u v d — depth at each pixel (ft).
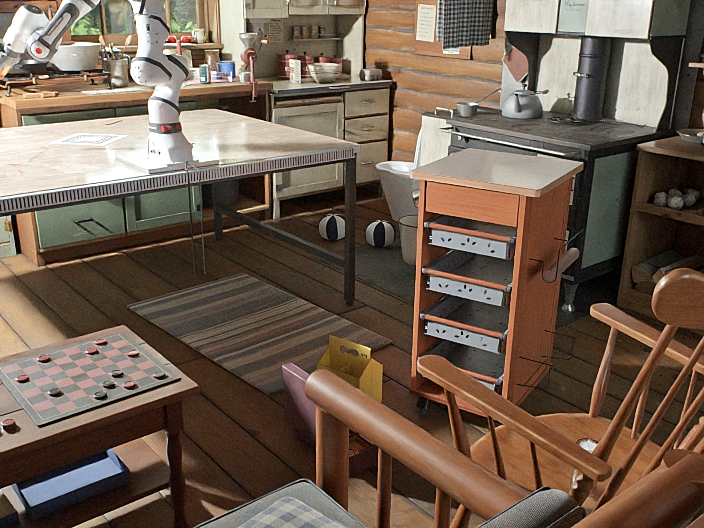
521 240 7.353
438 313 8.555
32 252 13.144
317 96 16.008
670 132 11.708
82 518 6.119
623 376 9.599
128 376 6.287
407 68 16.575
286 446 8.028
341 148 10.562
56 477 6.607
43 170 9.006
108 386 6.097
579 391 9.223
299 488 5.181
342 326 10.829
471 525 6.867
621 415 4.084
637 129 11.720
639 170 10.999
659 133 11.505
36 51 9.044
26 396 5.958
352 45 17.617
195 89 13.820
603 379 6.058
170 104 9.146
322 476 5.274
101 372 6.347
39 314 11.183
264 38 16.781
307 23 17.387
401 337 10.599
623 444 5.784
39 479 6.577
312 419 7.632
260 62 16.887
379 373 8.736
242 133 11.516
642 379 3.884
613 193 11.237
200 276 12.758
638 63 11.927
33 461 5.579
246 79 14.715
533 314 8.254
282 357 9.918
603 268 11.681
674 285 3.473
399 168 16.336
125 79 13.751
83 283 12.386
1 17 13.335
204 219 14.894
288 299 11.747
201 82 14.435
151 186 8.828
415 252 13.274
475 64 15.028
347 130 16.498
